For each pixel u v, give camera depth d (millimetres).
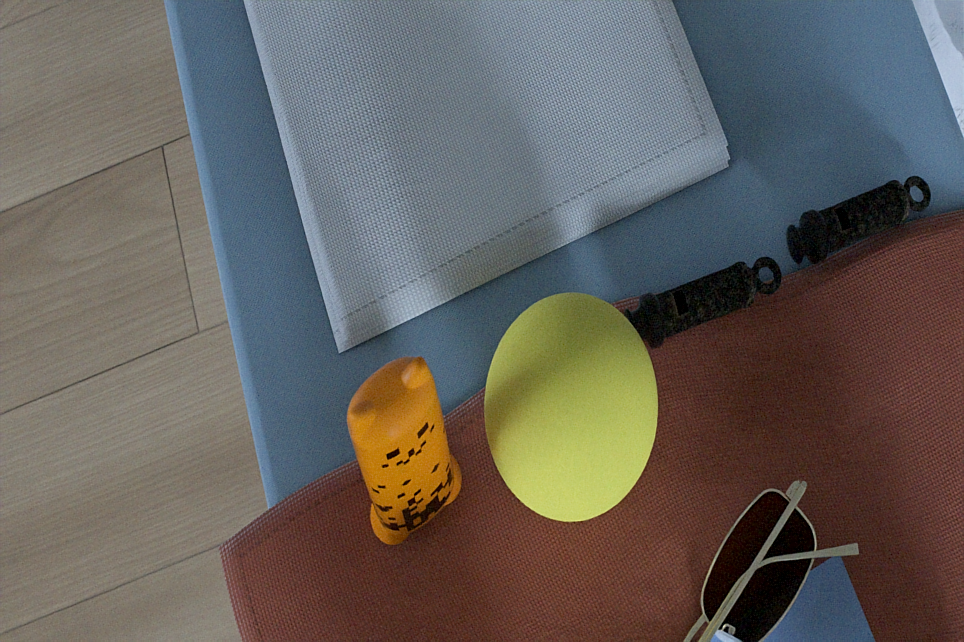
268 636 602
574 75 666
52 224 1637
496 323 639
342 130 662
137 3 1716
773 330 635
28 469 1556
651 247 648
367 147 659
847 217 646
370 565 609
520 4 678
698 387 629
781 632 598
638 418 563
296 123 664
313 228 650
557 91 664
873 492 614
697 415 625
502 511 615
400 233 646
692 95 663
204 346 1593
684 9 681
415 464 547
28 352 1594
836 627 598
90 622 1509
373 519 609
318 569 609
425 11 678
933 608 600
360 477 620
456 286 640
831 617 600
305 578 608
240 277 647
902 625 598
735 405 626
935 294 638
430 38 674
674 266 645
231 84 674
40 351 1595
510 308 641
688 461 620
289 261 649
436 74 668
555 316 568
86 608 1513
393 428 517
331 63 671
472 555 610
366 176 655
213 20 684
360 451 526
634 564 608
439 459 566
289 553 611
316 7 680
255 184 660
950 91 838
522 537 612
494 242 644
